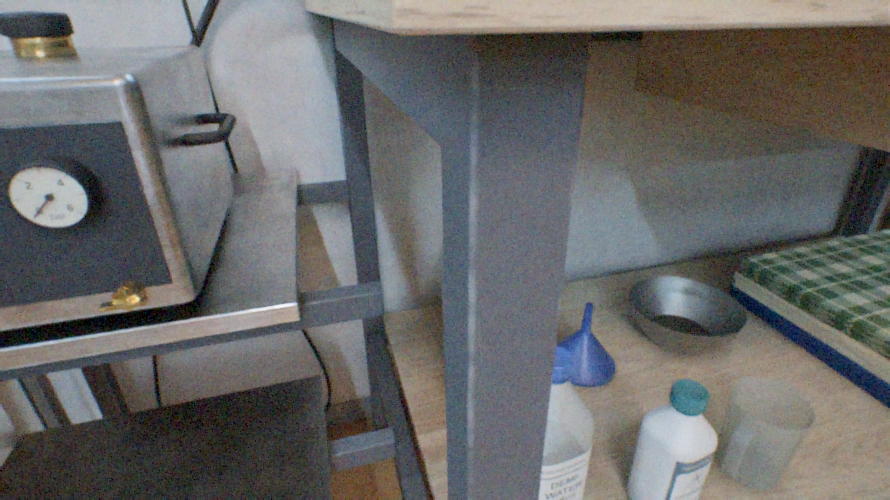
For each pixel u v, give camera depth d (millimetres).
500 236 170
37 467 536
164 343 444
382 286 986
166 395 948
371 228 847
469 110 149
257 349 964
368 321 930
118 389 845
